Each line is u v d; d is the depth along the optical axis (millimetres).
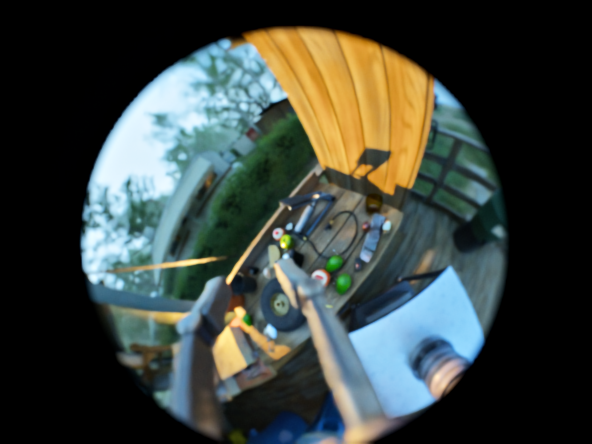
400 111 133
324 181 2474
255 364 570
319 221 585
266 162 2435
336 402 441
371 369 266
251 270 652
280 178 2962
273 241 700
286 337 441
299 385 836
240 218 2622
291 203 438
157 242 2863
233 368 504
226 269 3166
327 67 118
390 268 950
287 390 845
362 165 428
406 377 169
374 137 269
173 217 2494
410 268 834
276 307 444
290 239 564
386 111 162
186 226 3664
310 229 581
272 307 475
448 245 636
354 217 491
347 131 320
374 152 325
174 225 2229
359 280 396
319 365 883
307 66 133
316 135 436
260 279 644
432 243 758
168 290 5617
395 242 1000
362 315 777
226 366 535
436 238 740
